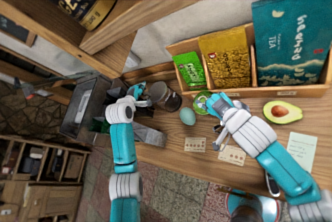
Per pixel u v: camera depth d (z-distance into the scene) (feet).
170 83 2.356
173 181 4.862
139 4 0.504
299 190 0.691
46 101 7.515
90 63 1.037
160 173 5.277
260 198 2.897
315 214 0.635
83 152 8.212
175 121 2.057
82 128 2.154
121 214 0.967
